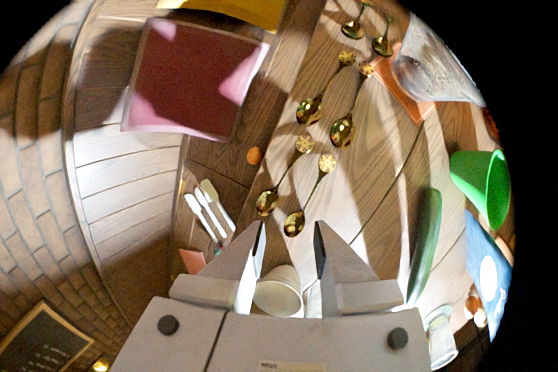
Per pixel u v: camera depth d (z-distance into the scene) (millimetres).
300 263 281
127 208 601
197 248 889
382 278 213
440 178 106
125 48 207
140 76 277
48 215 329
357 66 103
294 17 212
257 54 314
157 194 703
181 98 355
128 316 1012
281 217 260
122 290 837
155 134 508
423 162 116
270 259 308
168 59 265
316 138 183
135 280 904
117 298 808
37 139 191
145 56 241
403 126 114
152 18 165
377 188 170
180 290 60
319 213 228
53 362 384
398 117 112
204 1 153
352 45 89
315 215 232
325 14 71
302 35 250
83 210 418
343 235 223
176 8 174
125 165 486
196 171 665
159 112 366
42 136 201
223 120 445
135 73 274
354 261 61
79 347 626
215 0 152
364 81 109
